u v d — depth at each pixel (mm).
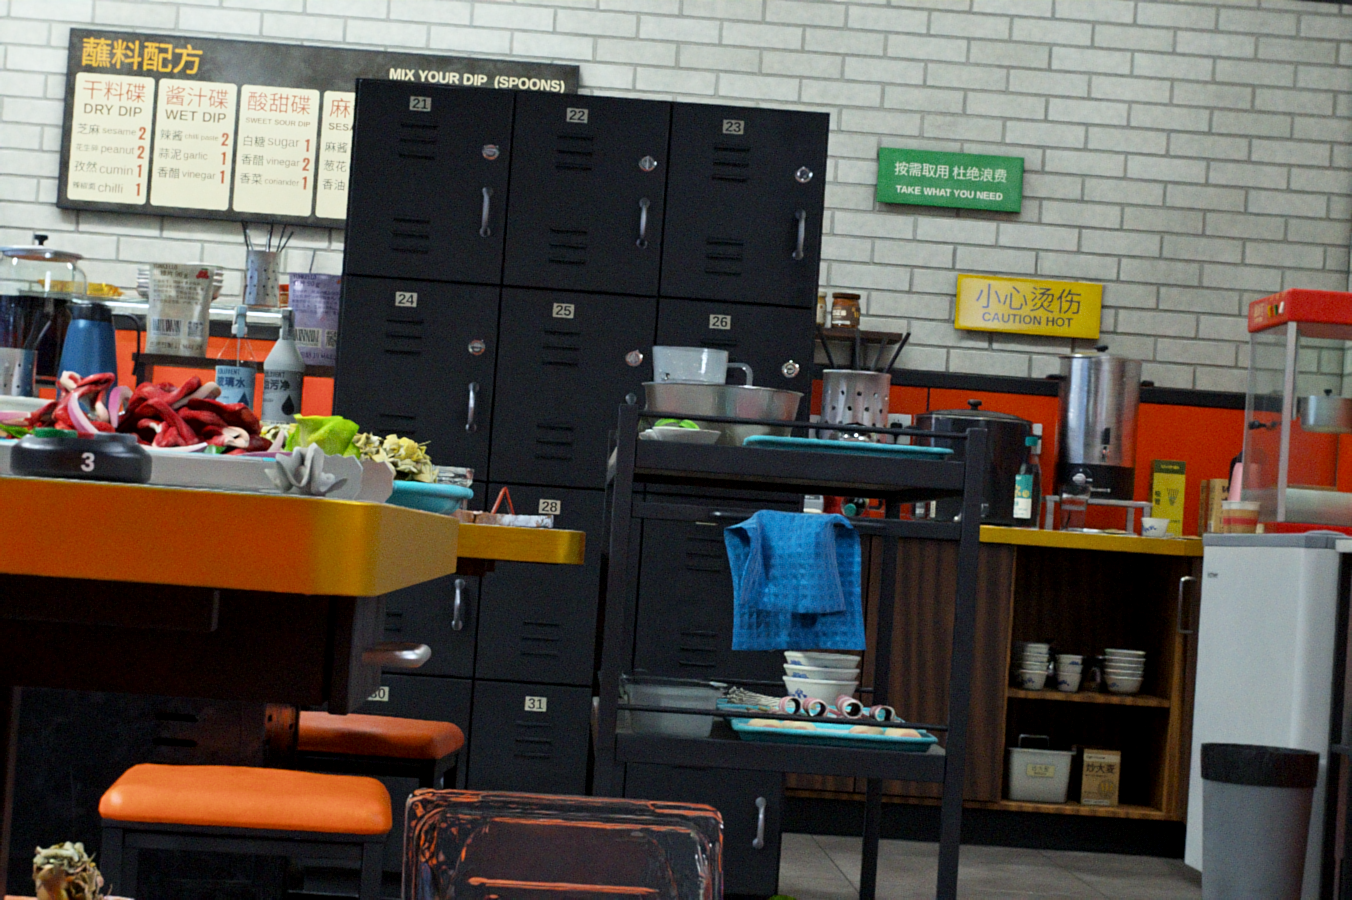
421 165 5653
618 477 3417
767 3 8310
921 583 7635
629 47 8290
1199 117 8347
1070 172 8327
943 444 7895
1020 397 8300
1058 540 7633
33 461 1207
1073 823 7699
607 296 5659
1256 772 5911
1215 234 8338
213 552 1180
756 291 5670
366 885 3140
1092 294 8298
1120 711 8254
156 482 1362
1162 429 8313
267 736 3654
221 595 1586
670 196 5670
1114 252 8325
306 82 8223
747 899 5680
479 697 5623
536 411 5646
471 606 5628
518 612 5631
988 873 6972
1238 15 8362
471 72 8242
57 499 1178
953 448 7882
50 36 8230
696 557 5648
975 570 3430
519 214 5657
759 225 5675
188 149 8204
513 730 5623
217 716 3573
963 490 3442
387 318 5636
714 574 5649
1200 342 8326
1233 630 6780
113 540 1178
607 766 3406
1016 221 8319
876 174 8306
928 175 8291
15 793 3560
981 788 7623
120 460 1212
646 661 5638
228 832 3124
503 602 5631
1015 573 8256
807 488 4269
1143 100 8343
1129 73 8345
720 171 5675
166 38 8212
